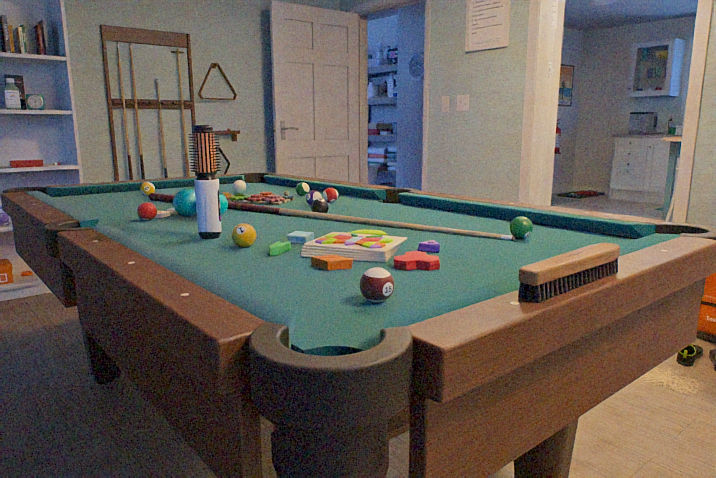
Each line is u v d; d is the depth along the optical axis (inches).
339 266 42.44
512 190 146.17
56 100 140.22
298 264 44.12
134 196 87.93
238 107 173.10
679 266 39.57
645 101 302.22
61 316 118.73
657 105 297.70
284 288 37.59
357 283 38.71
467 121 154.74
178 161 163.44
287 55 170.78
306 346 27.66
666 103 294.06
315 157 183.29
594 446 69.80
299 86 175.77
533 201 144.32
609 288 32.78
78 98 143.66
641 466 65.67
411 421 25.79
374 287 33.34
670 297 42.06
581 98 330.45
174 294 31.18
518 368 29.41
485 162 151.81
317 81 178.97
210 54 164.57
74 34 140.75
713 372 90.50
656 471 64.71
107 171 151.09
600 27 310.99
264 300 30.08
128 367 40.46
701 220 111.73
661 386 85.74
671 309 42.60
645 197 289.71
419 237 54.59
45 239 52.05
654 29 293.81
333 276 40.54
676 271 39.35
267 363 22.35
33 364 94.72
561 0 180.56
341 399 21.67
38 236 58.27
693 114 109.78
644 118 287.60
